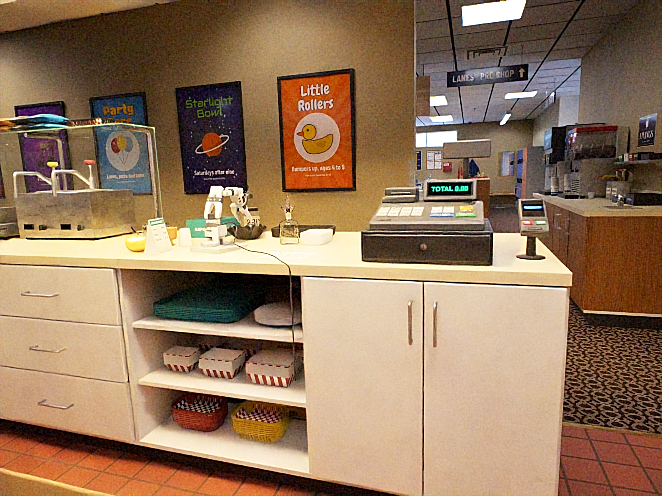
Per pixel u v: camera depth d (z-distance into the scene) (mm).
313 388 1512
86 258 1731
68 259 1761
